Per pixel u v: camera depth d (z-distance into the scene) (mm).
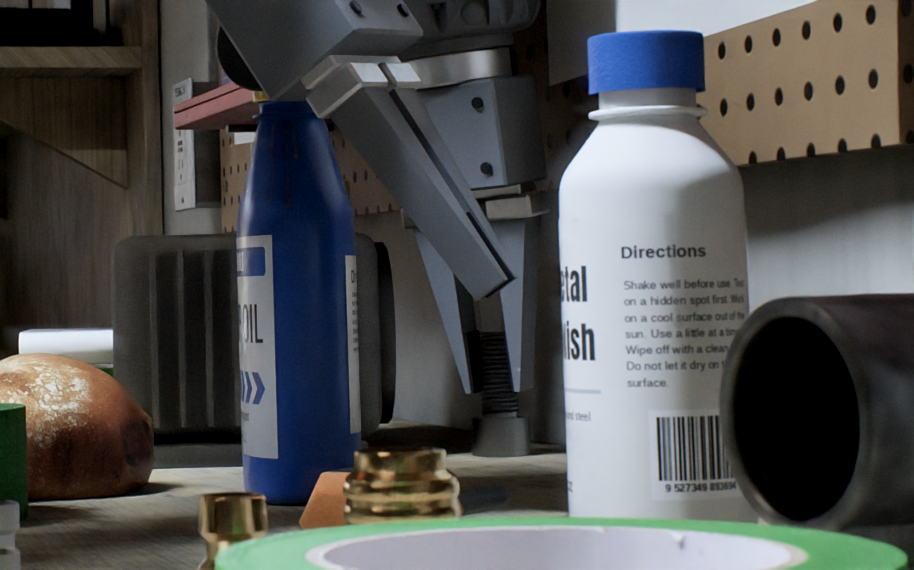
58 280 2795
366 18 872
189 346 1148
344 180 1178
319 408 920
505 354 1166
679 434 630
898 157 905
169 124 2241
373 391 1150
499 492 778
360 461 571
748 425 501
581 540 409
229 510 497
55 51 2251
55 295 2819
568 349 654
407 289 1513
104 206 2484
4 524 588
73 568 734
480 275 862
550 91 1198
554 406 1262
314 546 389
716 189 638
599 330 640
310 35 867
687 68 648
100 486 980
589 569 408
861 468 458
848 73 895
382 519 562
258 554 379
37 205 2951
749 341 494
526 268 1151
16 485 886
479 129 1138
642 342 633
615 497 636
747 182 1031
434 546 408
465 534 410
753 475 495
